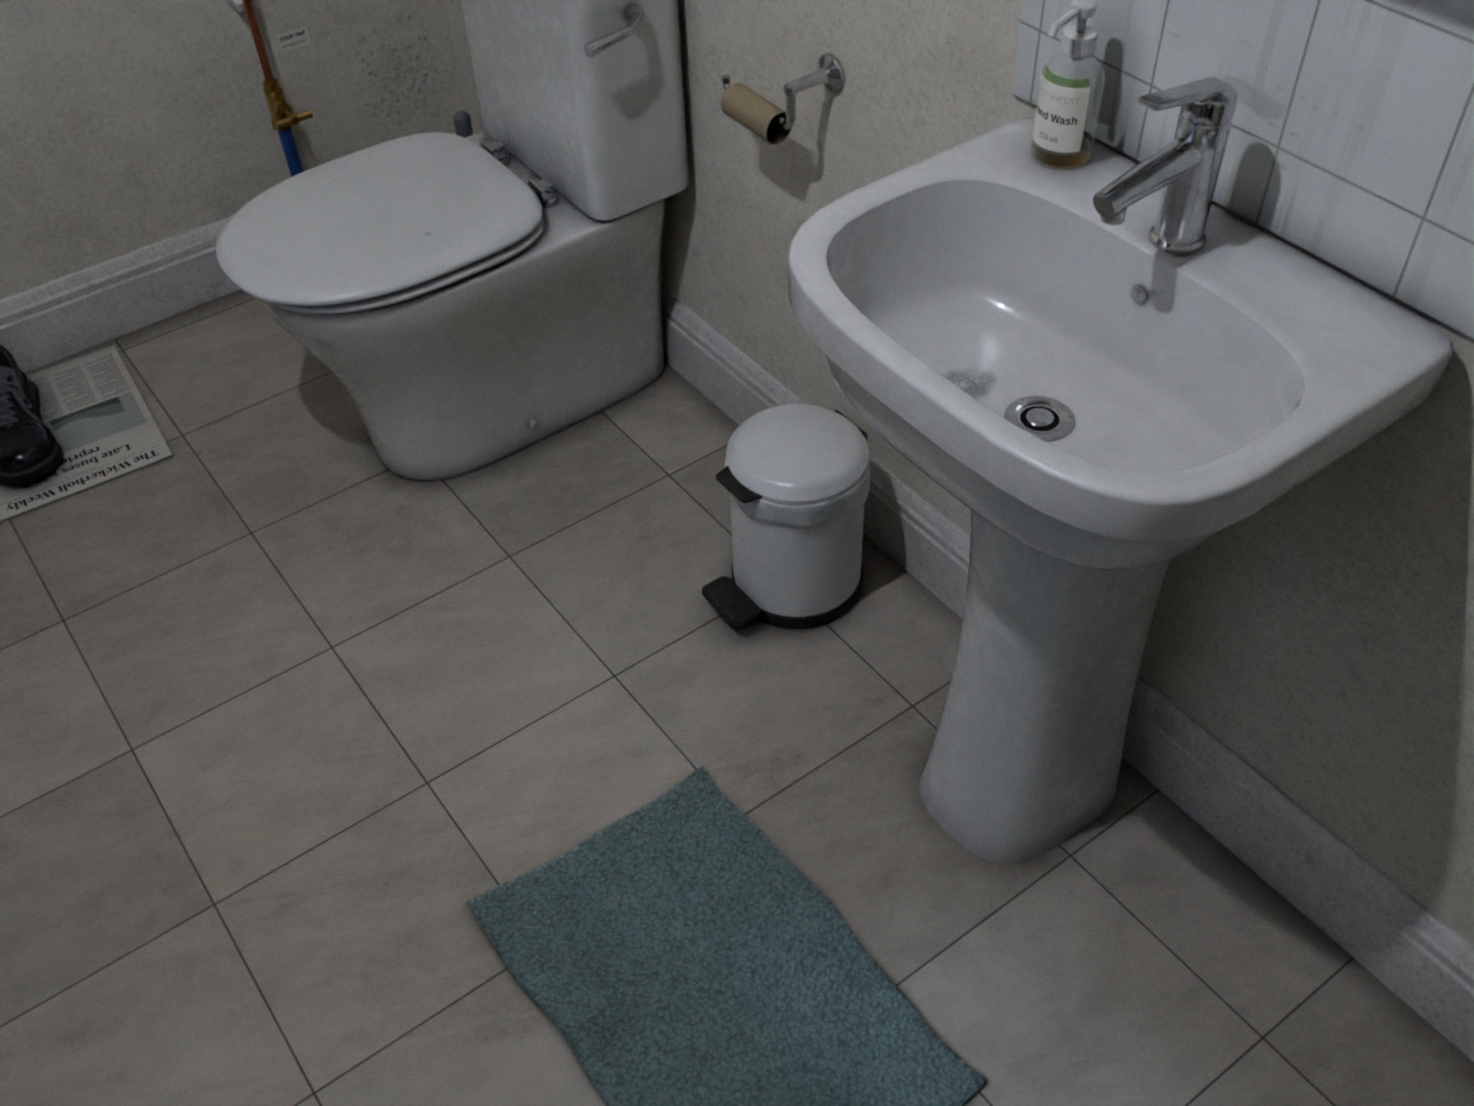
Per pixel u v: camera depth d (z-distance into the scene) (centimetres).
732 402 236.2
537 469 231.9
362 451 236.4
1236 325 123.3
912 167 139.9
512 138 218.8
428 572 216.2
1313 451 110.4
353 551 219.9
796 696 197.0
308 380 250.3
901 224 139.0
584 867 177.9
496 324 209.9
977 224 141.4
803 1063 159.4
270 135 258.1
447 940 172.2
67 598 214.7
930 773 181.4
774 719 194.3
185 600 213.6
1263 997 163.9
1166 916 171.5
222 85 247.3
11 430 232.6
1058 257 137.9
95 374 252.7
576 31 186.7
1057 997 164.6
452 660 203.6
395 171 211.2
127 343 259.6
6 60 224.0
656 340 241.1
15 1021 166.6
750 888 175.3
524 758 191.0
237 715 197.8
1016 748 164.1
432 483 230.3
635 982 166.9
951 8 152.3
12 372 237.6
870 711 194.8
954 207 140.5
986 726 165.5
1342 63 116.3
